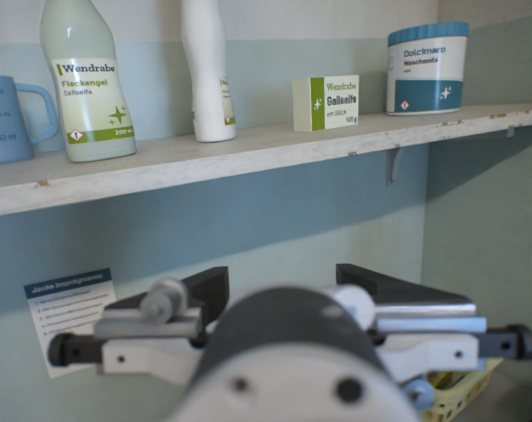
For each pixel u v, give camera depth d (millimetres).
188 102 491
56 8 263
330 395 64
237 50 501
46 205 230
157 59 460
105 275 501
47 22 263
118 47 438
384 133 335
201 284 184
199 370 79
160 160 271
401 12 602
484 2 561
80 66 277
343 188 645
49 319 484
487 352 128
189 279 190
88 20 273
